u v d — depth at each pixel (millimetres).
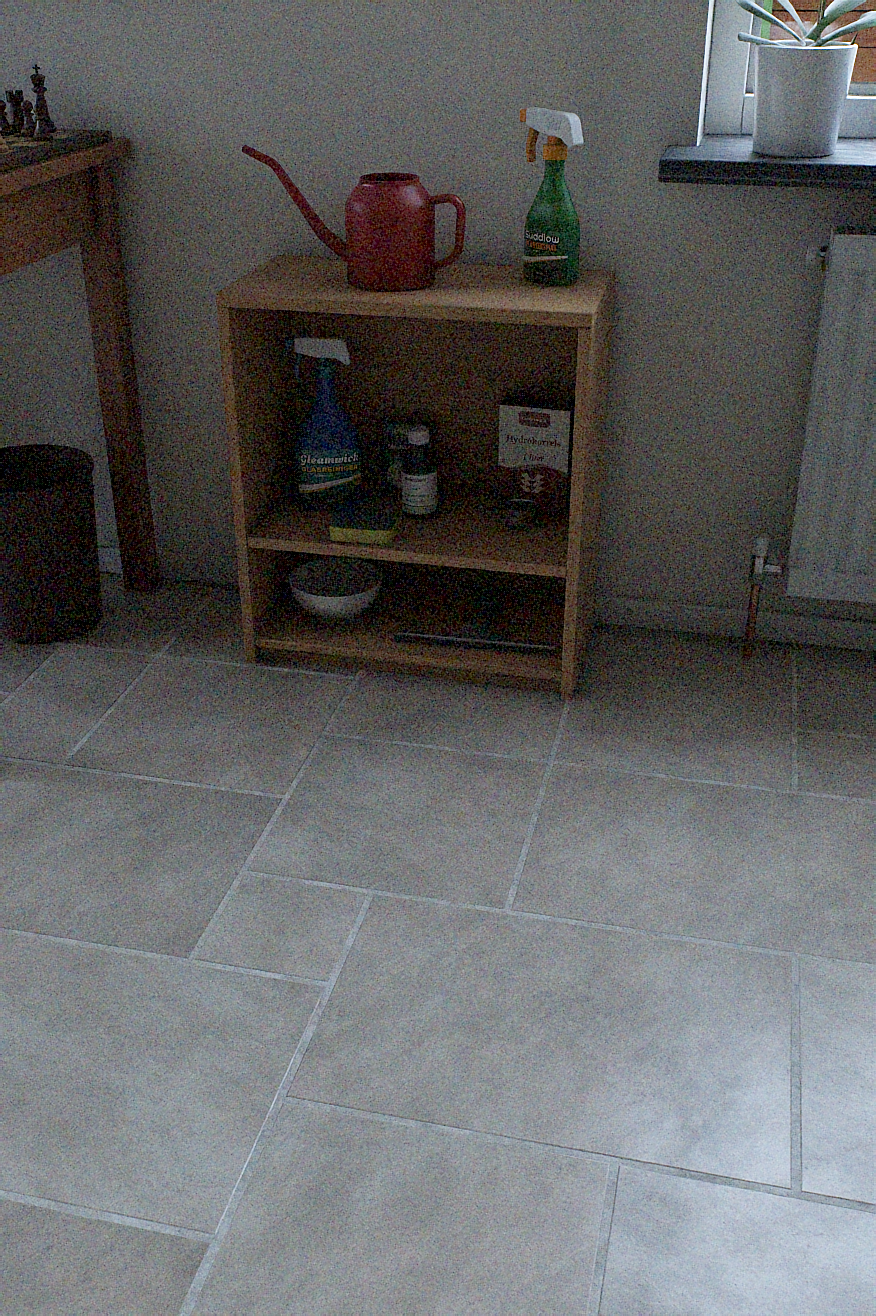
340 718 1923
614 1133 1252
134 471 2191
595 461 1921
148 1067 1327
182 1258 1134
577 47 1796
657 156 1837
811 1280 1114
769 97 1693
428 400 2062
